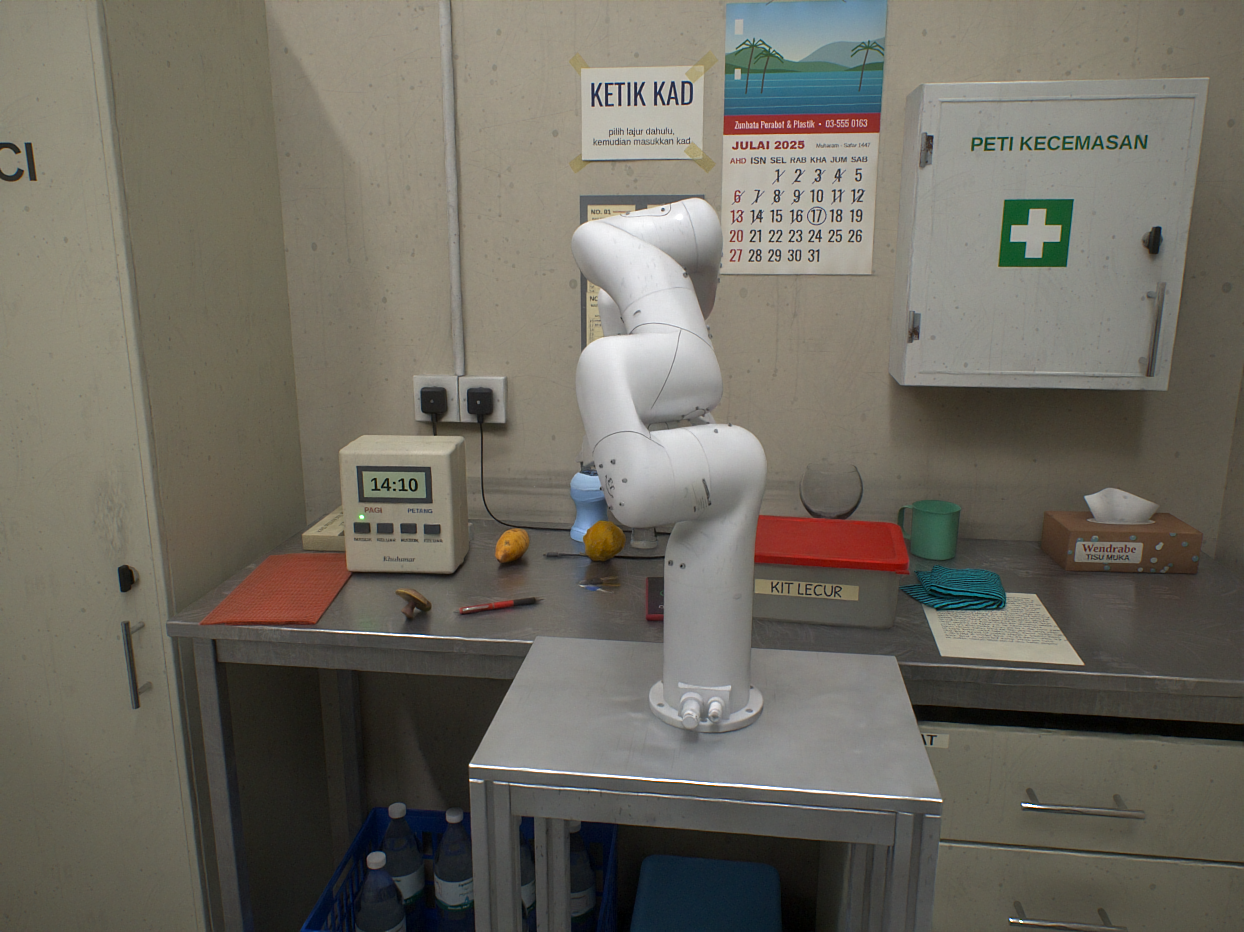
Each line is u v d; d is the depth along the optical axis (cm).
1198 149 142.0
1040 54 157.0
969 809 132.4
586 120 168.8
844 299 170.2
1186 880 130.5
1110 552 158.3
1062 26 155.7
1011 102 144.0
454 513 156.5
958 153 146.6
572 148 170.5
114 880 161.8
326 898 173.3
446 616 141.8
